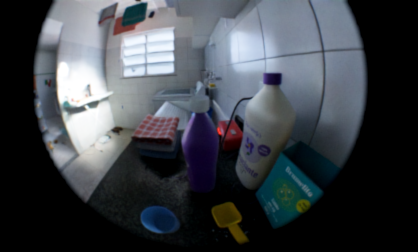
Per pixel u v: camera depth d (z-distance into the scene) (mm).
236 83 537
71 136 498
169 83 1831
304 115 137
